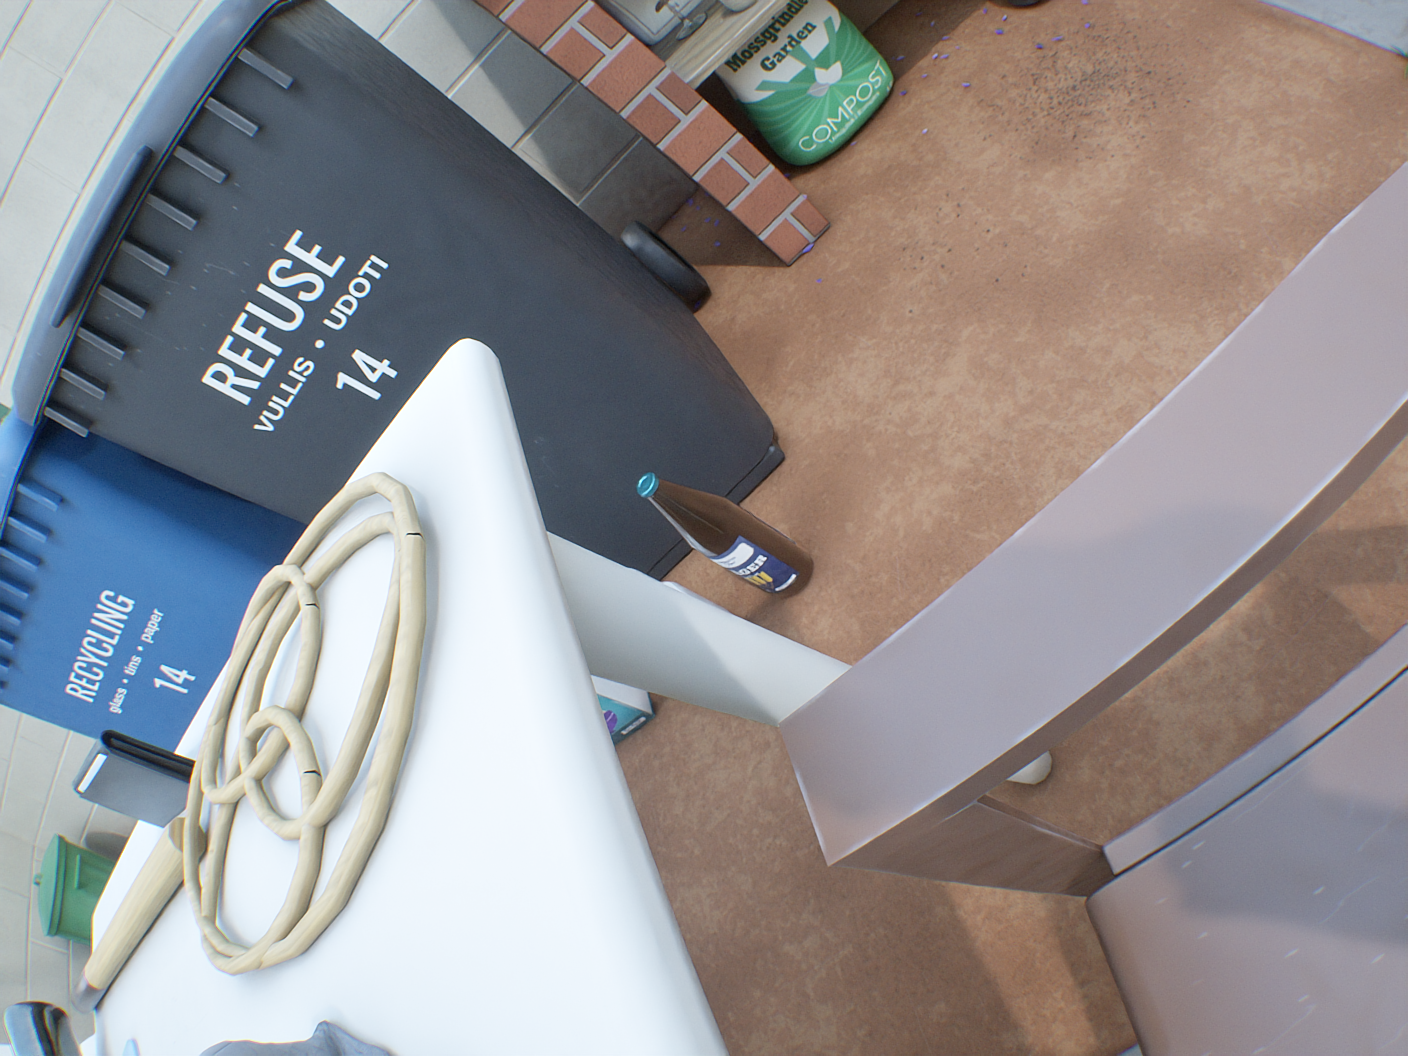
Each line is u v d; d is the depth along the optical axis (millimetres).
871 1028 796
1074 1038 647
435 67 1471
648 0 1338
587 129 1672
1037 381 1028
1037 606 214
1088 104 1149
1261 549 171
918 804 217
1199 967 296
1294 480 168
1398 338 152
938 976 780
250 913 299
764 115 1456
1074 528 213
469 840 216
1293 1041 242
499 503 288
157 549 962
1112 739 777
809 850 963
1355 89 794
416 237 850
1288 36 902
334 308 864
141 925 387
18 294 1357
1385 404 152
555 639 245
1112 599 197
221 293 792
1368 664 305
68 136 1212
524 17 1056
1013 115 1258
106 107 1219
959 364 1129
